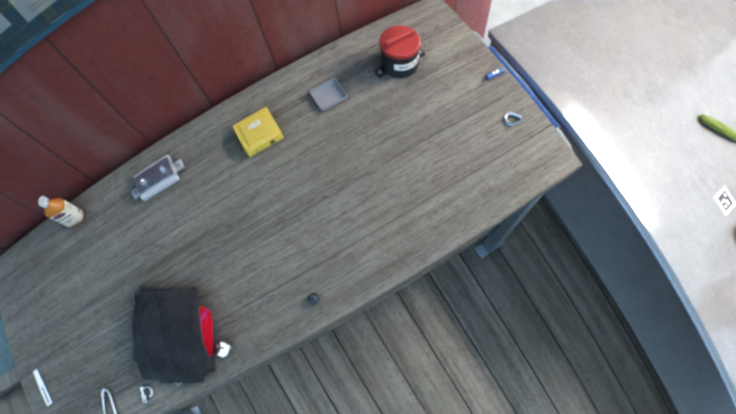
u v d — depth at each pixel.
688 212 1.071
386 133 1.054
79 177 1.060
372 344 1.758
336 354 1.757
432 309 1.779
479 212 0.979
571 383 1.626
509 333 1.738
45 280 1.019
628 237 1.561
